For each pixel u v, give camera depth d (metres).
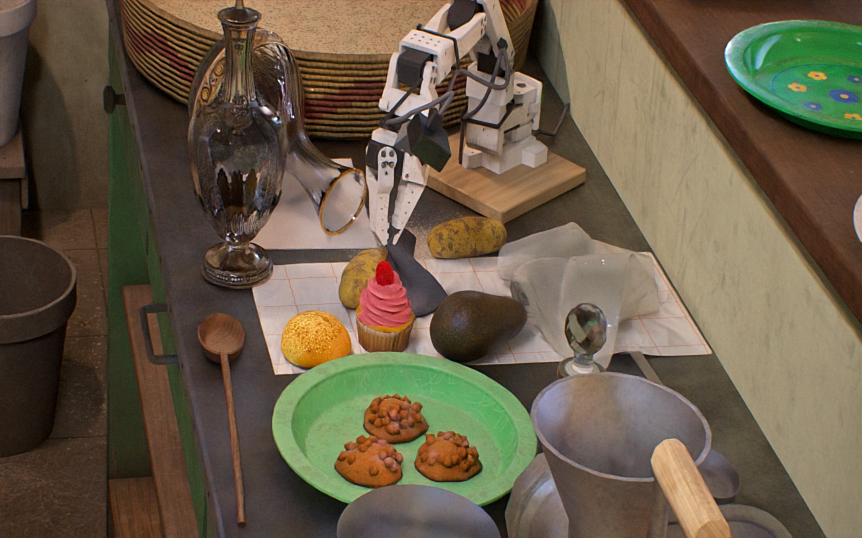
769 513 2.065
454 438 2.081
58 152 4.511
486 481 2.065
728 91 2.180
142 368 3.196
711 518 1.315
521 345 2.297
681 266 2.433
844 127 2.061
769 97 2.103
